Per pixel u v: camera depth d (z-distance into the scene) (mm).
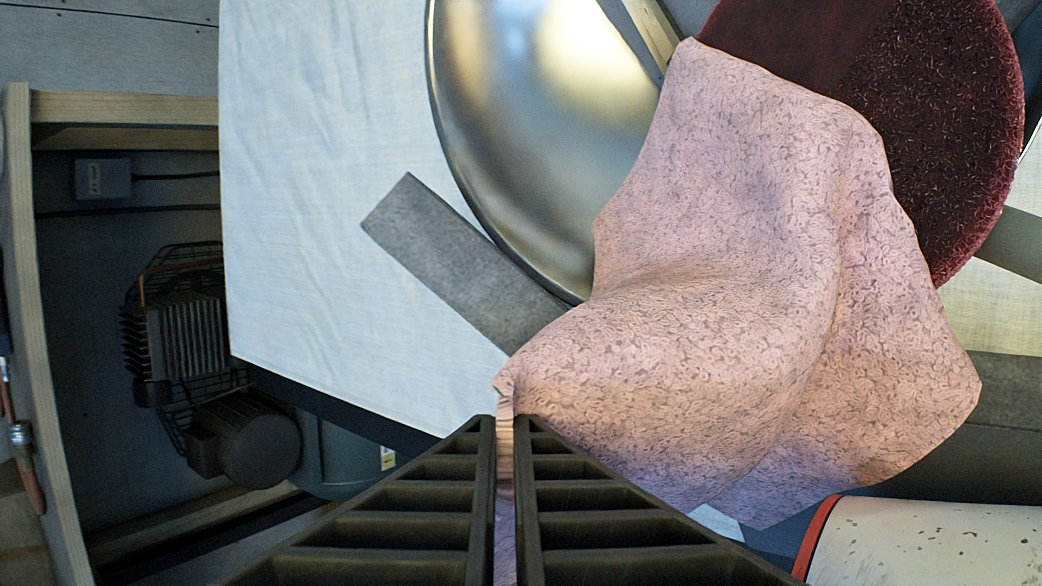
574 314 160
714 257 188
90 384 1119
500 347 205
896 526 127
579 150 303
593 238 281
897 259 145
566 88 307
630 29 263
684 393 145
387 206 198
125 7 1081
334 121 494
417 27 421
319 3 492
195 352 1009
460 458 120
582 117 306
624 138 301
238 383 1302
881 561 118
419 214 199
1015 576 100
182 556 1241
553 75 306
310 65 508
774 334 142
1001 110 128
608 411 150
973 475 161
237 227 626
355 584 86
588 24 302
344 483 1218
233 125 609
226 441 1049
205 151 1247
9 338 697
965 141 137
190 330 1010
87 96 653
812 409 167
